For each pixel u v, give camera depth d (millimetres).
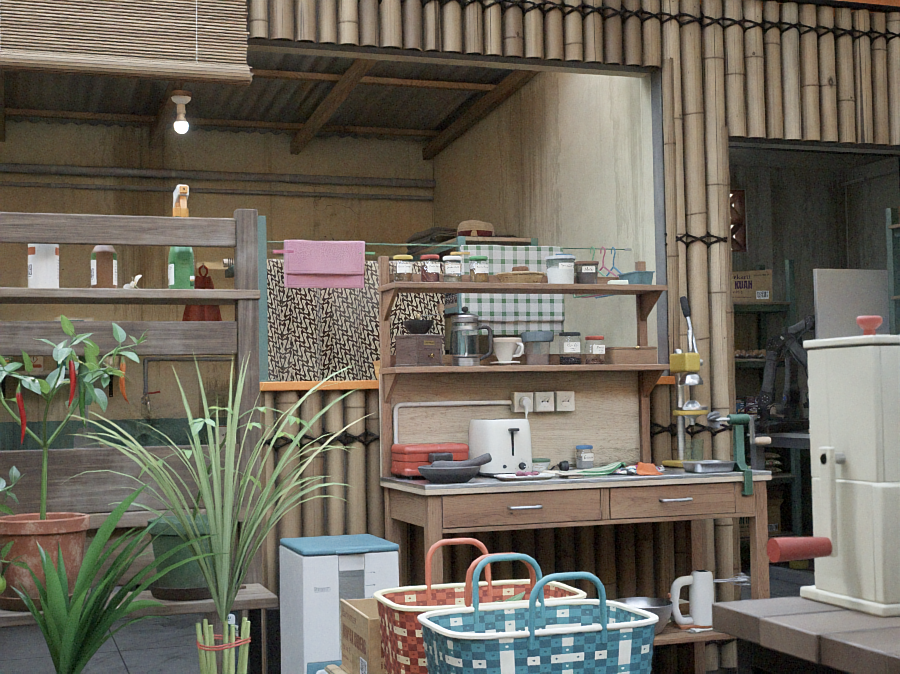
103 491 2565
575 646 2408
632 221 5098
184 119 5816
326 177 7191
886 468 1253
